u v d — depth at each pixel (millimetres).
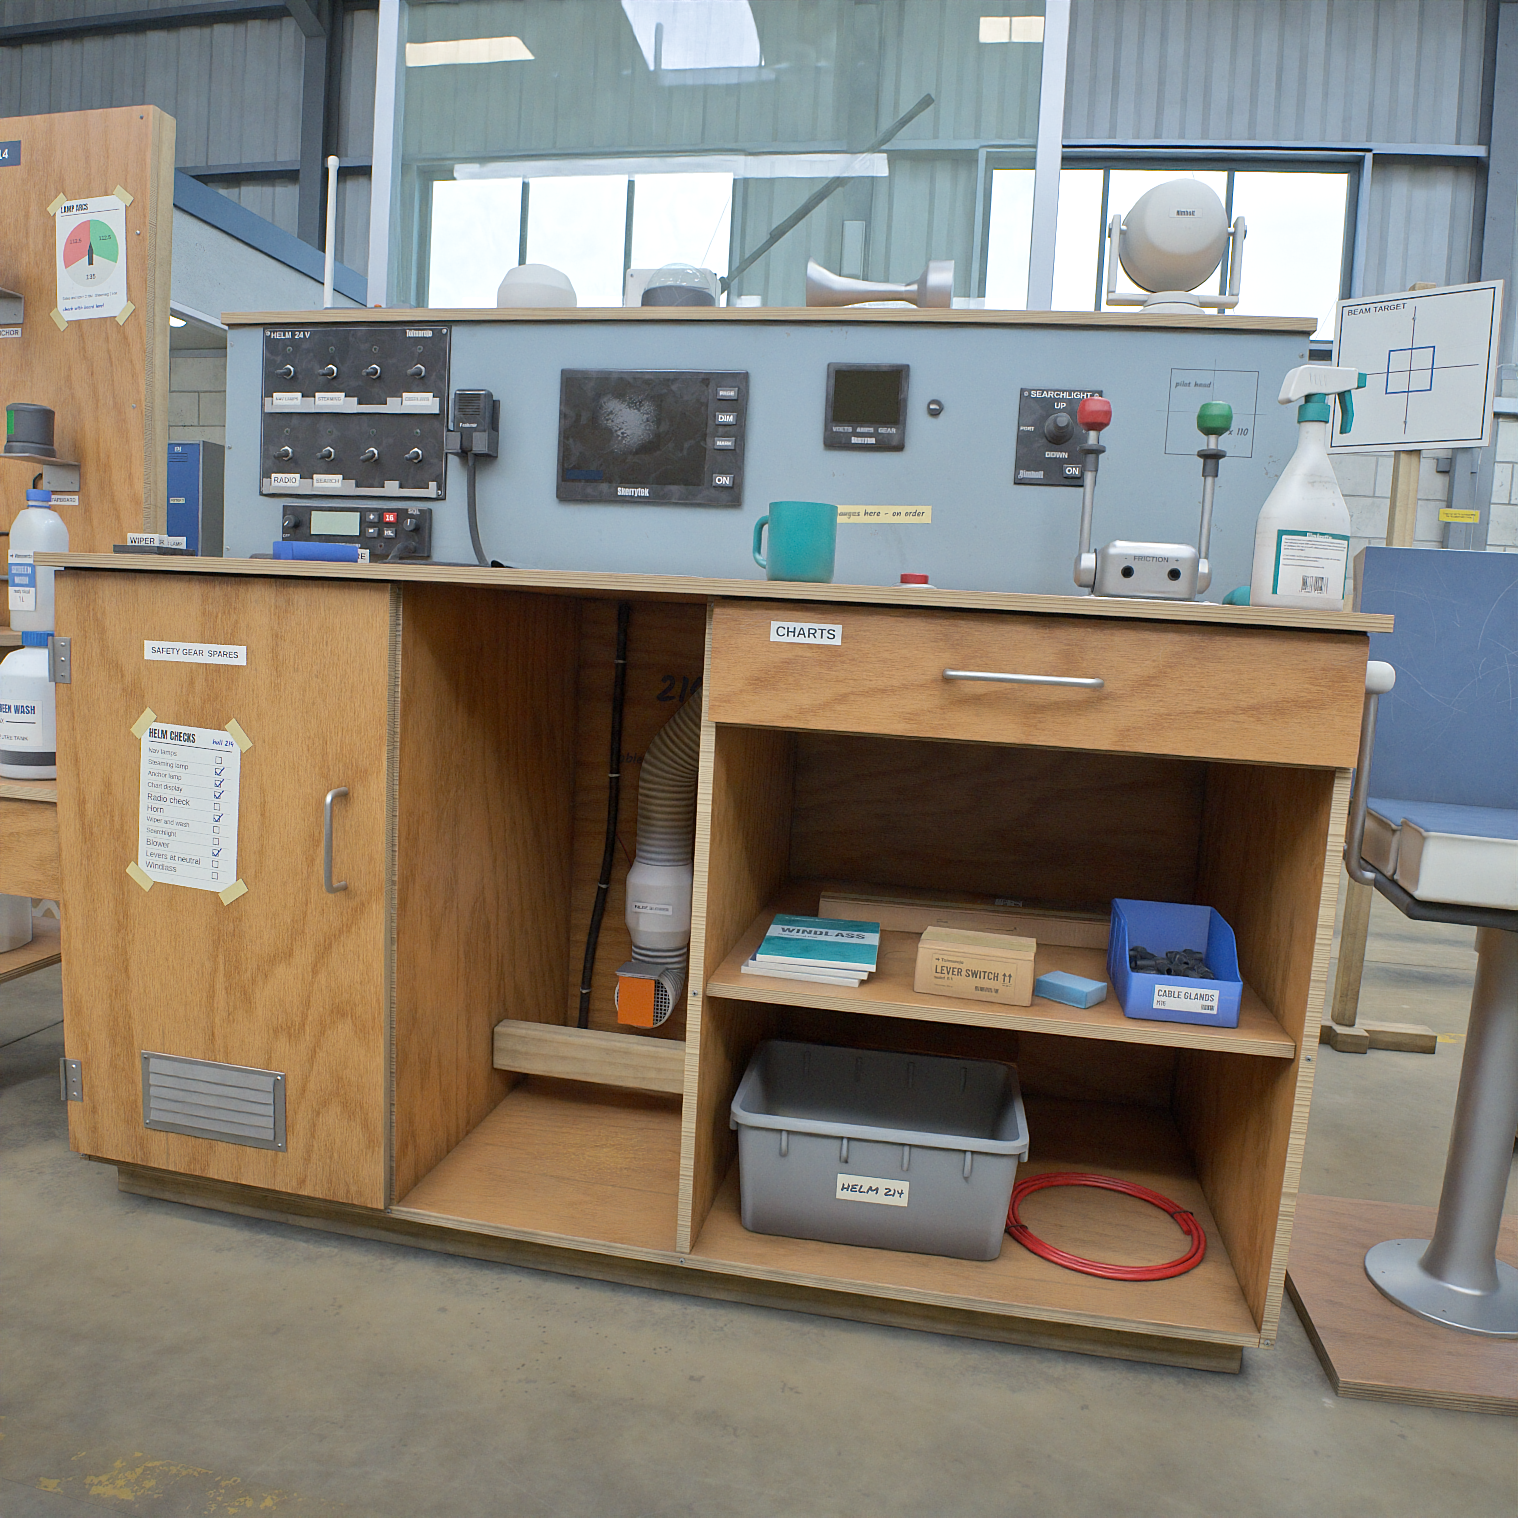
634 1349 1352
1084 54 6142
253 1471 1106
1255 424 1499
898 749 1956
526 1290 1460
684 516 1656
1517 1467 1187
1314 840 1264
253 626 1407
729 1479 1145
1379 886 1429
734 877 1515
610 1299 1452
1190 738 1215
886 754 1961
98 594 1444
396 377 1711
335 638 1388
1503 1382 1301
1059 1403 1288
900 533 1601
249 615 1406
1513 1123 1445
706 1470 1156
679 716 1904
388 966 1434
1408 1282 1495
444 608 1501
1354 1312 1447
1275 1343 1415
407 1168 1509
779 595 1261
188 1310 1360
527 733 1823
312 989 1446
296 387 1744
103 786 1473
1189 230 1565
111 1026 1512
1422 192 5925
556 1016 2060
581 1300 1446
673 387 1626
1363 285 6035
